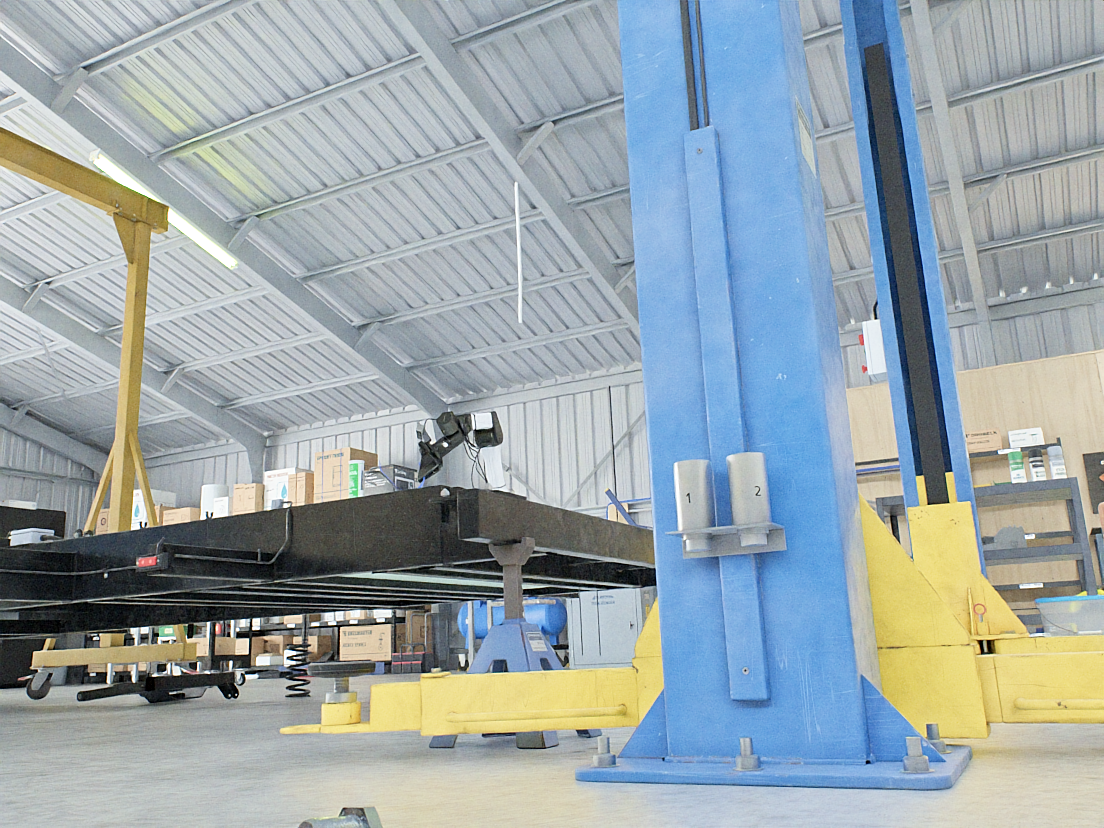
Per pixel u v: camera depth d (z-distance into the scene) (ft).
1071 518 24.326
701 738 4.430
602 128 23.638
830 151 23.685
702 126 5.074
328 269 29.516
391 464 34.383
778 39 4.973
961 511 13.417
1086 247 26.155
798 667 4.292
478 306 31.177
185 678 15.237
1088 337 27.141
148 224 22.155
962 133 22.821
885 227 15.450
